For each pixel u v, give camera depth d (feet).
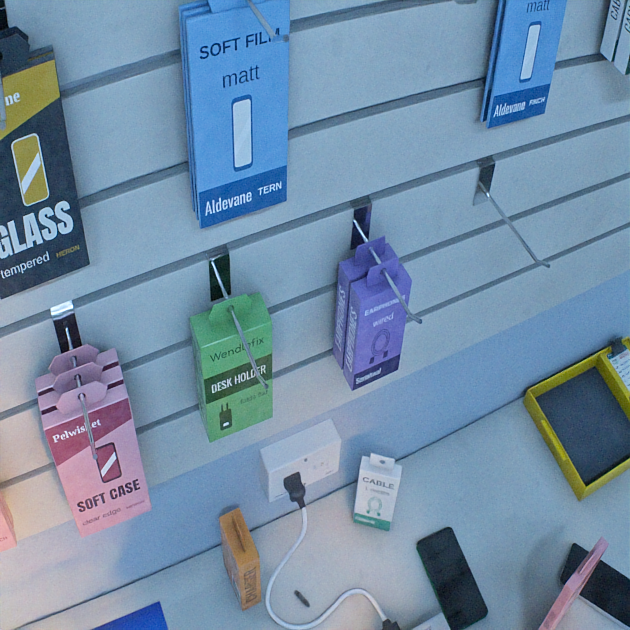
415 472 4.081
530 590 3.667
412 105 2.518
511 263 3.393
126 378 2.663
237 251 2.551
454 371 3.859
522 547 3.817
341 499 3.968
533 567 3.746
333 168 2.527
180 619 3.524
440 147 2.707
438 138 2.674
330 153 2.480
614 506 3.964
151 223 2.304
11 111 1.715
